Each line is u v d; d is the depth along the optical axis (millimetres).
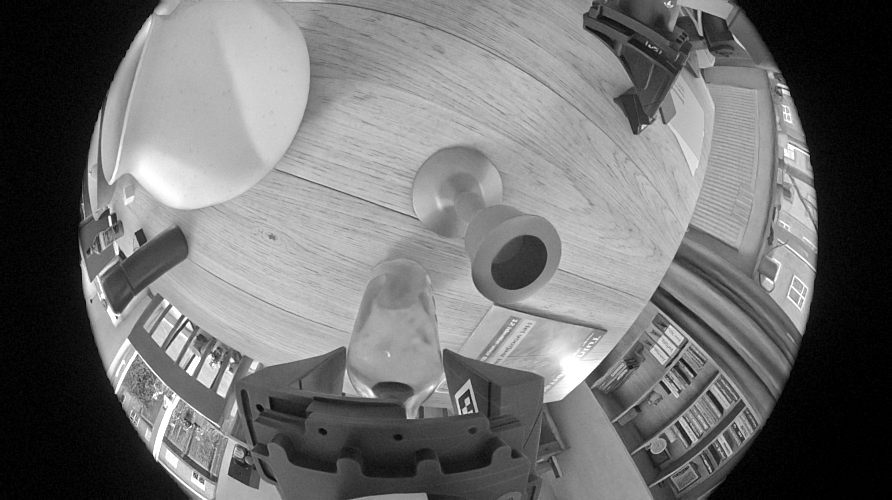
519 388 68
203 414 148
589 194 219
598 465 850
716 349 478
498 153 190
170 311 905
